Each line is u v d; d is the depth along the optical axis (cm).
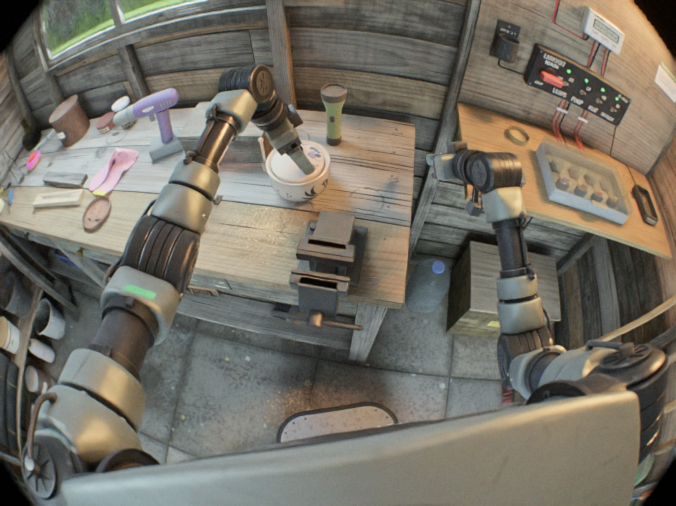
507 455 9.2
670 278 62.4
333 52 81.9
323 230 66.9
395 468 9.3
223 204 79.5
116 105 88.3
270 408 135.1
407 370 143.4
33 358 130.2
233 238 74.9
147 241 35.0
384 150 88.2
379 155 87.2
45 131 107.7
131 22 67.6
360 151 87.9
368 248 73.7
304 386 140.2
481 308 121.0
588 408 9.6
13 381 88.5
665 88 40.0
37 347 121.1
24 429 102.1
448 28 67.5
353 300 70.6
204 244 74.2
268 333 127.6
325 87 75.2
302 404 136.3
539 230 130.1
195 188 41.3
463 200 126.8
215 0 64.9
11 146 95.2
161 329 32.4
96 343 24.7
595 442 8.7
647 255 78.5
